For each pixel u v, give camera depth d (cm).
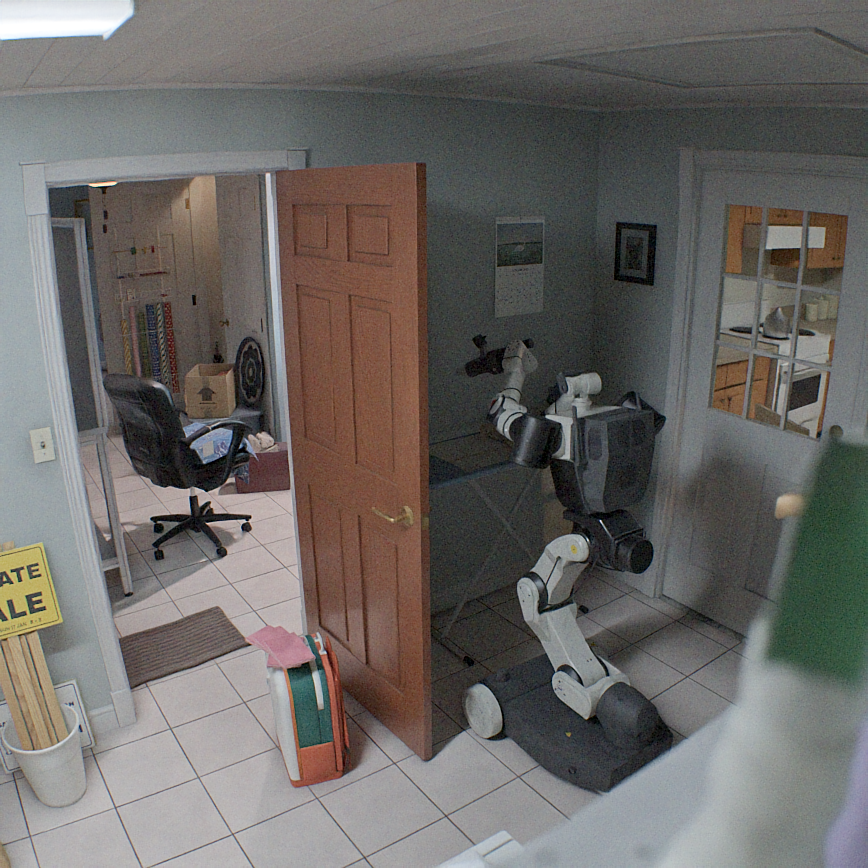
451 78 239.1
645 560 223.6
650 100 285.0
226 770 251.6
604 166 331.6
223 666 310.3
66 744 221.3
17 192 202.5
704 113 281.9
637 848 34.2
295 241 248.3
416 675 246.5
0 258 205.3
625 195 325.8
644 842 34.6
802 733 17.3
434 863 214.7
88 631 254.9
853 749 17.8
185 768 251.3
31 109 197.1
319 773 243.9
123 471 523.0
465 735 271.4
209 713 280.9
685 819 35.8
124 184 544.6
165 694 290.7
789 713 17.4
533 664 281.6
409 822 230.9
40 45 139.9
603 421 212.1
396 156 274.1
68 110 203.7
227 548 413.2
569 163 323.9
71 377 395.0
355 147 263.4
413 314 203.9
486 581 365.6
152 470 386.2
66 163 207.0
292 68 208.8
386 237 206.7
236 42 163.5
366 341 225.9
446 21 149.6
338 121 256.5
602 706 239.9
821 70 175.1
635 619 343.7
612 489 219.5
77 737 228.5
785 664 15.9
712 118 279.5
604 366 359.7
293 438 279.3
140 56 169.1
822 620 15.6
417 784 247.5
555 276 337.8
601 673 254.4
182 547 413.6
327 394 252.0
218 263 646.8
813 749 17.7
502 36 165.7
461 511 344.5
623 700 236.1
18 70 163.9
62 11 92.5
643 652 318.7
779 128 256.9
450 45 178.2
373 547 250.2
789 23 129.4
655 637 329.2
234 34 154.0
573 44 172.9
